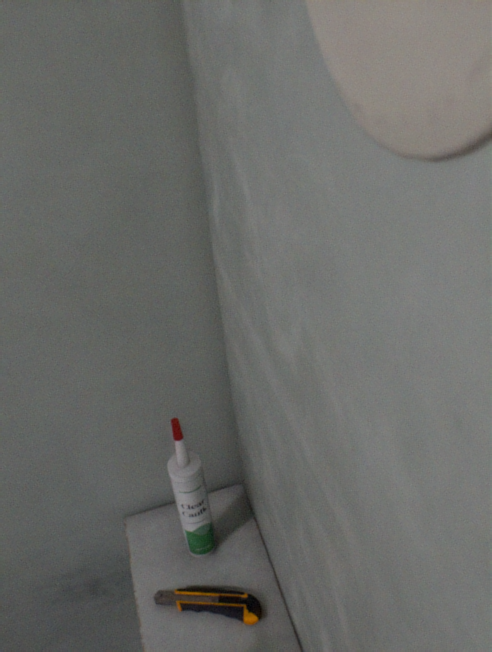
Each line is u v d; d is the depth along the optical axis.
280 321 0.514
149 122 0.667
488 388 0.221
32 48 0.590
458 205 0.212
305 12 0.303
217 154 0.608
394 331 0.290
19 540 1.007
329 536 0.525
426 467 0.291
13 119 0.623
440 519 0.290
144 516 1.045
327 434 0.452
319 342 0.416
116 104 0.645
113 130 0.660
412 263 0.255
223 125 0.549
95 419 0.900
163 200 0.727
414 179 0.237
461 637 0.298
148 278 0.784
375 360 0.323
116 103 0.644
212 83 0.552
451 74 0.181
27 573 1.064
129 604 1.222
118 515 1.047
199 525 0.920
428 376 0.266
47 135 0.642
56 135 0.645
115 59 0.619
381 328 0.304
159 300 0.810
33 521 0.990
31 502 0.962
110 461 0.962
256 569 0.955
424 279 0.248
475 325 0.219
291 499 0.661
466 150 0.194
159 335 0.844
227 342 0.859
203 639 0.873
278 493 0.737
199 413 0.960
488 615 0.264
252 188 0.499
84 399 0.871
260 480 0.864
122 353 0.843
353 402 0.375
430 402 0.270
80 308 0.780
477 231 0.204
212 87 0.556
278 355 0.553
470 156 0.198
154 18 0.608
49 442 0.899
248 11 0.395
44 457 0.914
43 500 0.968
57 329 0.788
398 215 0.257
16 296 0.742
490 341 0.212
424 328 0.259
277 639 0.867
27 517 0.980
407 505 0.327
